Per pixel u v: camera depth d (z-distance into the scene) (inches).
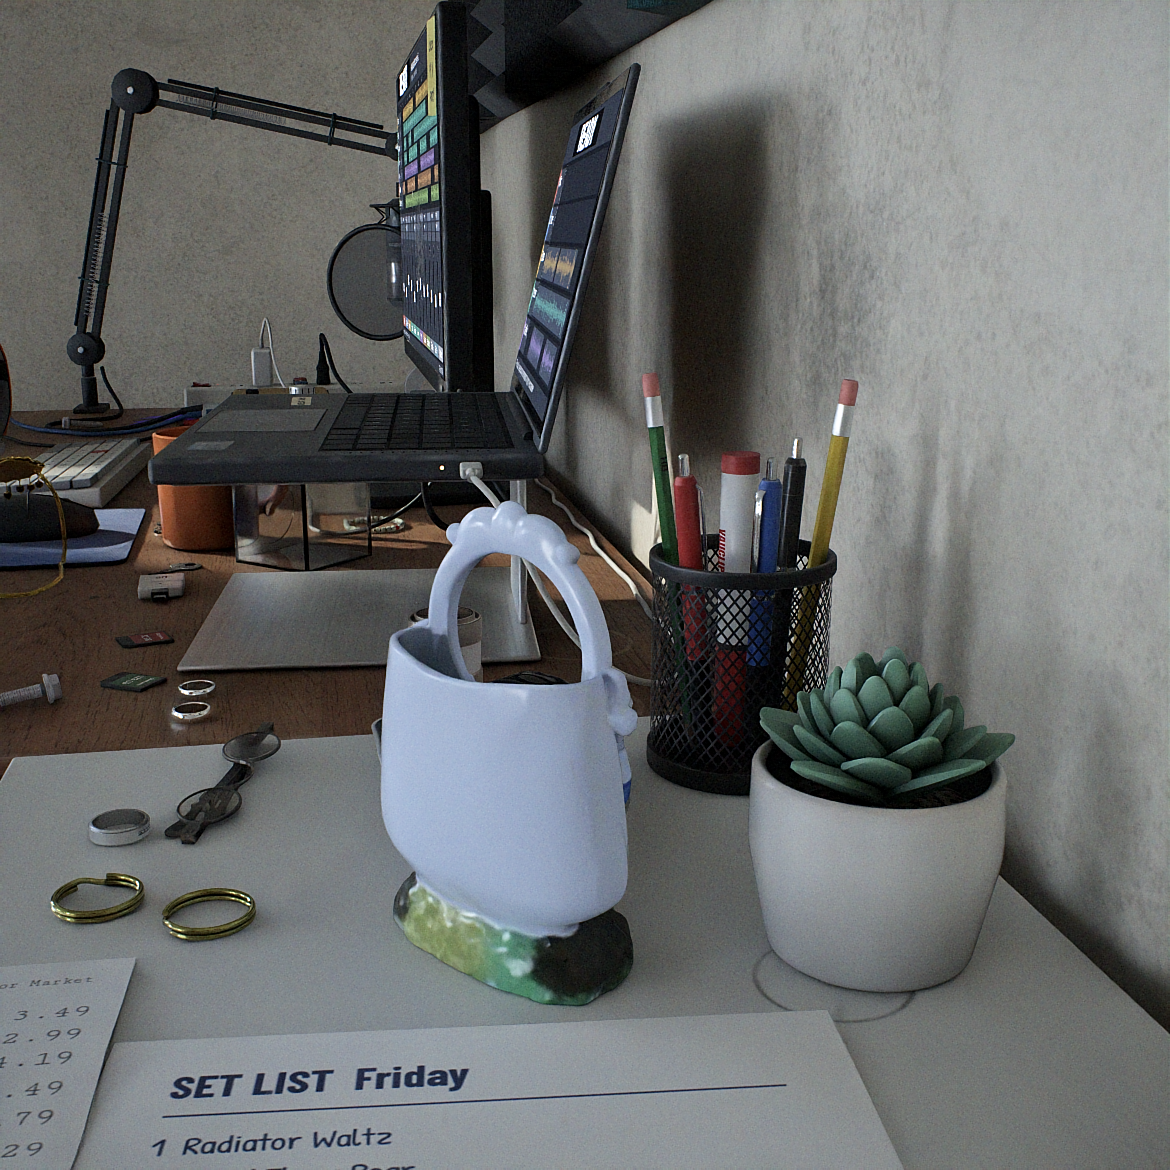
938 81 23.20
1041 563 20.62
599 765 16.28
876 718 17.00
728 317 35.56
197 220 93.91
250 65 92.18
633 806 23.05
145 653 34.75
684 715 23.56
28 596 40.17
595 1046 16.18
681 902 19.75
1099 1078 15.63
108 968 17.77
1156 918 18.12
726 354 35.88
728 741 23.29
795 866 17.06
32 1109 14.91
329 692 31.82
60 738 28.90
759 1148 14.37
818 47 28.50
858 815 16.47
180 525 45.53
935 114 23.37
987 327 21.92
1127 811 18.68
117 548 45.57
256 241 94.96
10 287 92.69
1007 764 21.95
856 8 26.46
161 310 94.88
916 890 16.61
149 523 50.27
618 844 16.50
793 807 16.94
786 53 30.39
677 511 22.85
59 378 94.69
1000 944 18.59
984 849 16.93
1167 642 17.61
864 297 26.75
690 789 23.76
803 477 24.41
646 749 25.60
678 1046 16.18
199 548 45.67
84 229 92.69
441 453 30.91
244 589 40.04
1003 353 21.45
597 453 53.09
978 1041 16.35
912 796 17.65
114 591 40.74
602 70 49.02
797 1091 15.33
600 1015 16.89
